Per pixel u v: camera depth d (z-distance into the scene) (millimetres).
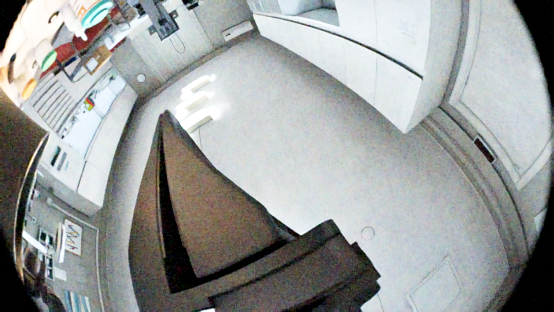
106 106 3088
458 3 349
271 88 2470
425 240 847
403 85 873
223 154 2014
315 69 2430
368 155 1434
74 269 892
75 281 766
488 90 498
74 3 110
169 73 4159
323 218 1271
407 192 1120
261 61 3126
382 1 614
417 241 876
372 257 963
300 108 2043
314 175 1510
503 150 457
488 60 390
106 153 2335
